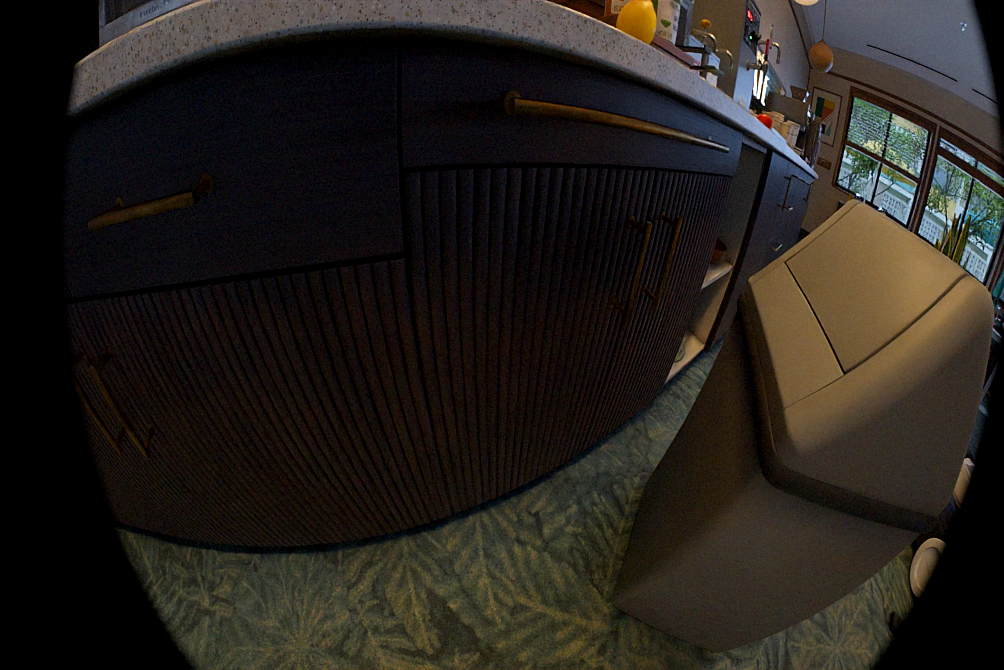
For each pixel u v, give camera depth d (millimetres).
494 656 320
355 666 216
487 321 355
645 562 372
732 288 951
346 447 304
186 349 141
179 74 90
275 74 148
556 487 685
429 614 366
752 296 377
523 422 487
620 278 465
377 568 412
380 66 196
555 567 502
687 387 1010
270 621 185
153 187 91
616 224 412
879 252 163
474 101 248
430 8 166
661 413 910
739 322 409
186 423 145
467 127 254
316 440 275
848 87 2141
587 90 303
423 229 271
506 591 445
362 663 228
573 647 344
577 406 560
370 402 302
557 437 575
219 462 186
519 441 501
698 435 425
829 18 1784
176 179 109
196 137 115
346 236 227
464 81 237
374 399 304
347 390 278
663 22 459
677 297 626
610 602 426
